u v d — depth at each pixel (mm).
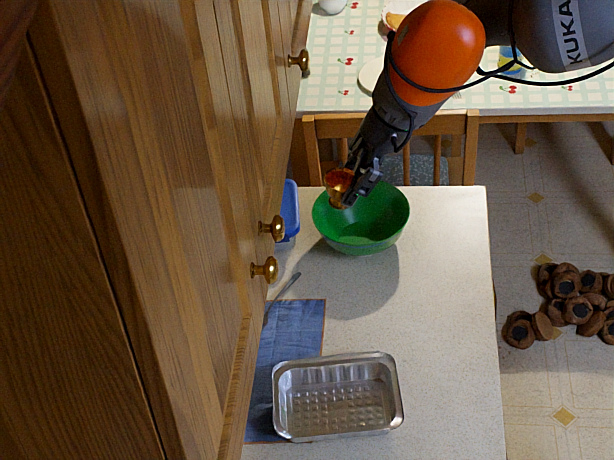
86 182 633
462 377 1726
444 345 1781
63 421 822
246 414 1136
